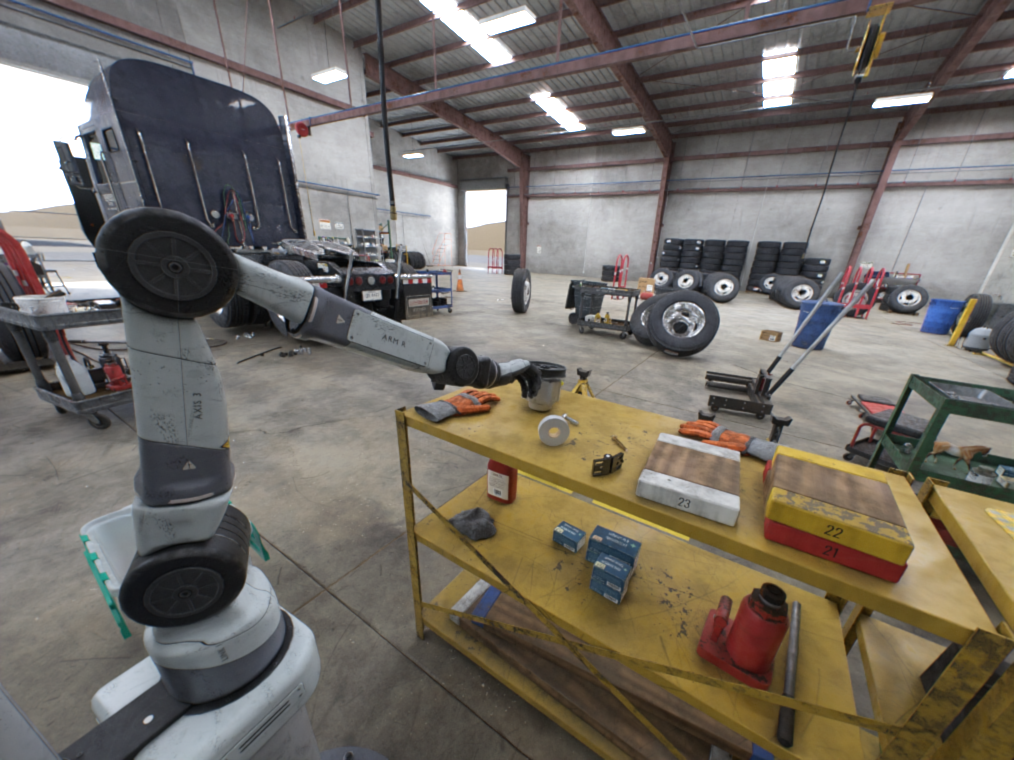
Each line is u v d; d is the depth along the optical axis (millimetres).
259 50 11635
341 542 1840
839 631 954
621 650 879
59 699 1171
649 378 4600
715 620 857
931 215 15592
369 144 15249
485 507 1339
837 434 3337
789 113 15489
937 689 541
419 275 6004
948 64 11248
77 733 1095
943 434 3458
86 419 2882
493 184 25437
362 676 1278
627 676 1121
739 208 18967
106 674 1243
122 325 5746
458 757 1088
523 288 8337
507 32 12198
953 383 1904
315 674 599
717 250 19129
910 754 589
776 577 1775
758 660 801
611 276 20943
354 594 1573
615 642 896
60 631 1367
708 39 4621
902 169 15450
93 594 1512
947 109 14236
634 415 1123
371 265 5776
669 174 20090
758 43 11805
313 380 3933
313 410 3244
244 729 495
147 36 9580
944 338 8610
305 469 2407
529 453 880
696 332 5520
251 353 4723
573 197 23242
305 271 4866
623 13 11099
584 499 2263
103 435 2673
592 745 1040
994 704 523
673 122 17742
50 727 1104
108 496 2068
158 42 9831
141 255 334
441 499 2193
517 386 1309
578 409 1144
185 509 429
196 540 448
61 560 1657
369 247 16352
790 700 673
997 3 8801
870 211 16026
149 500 411
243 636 504
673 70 13677
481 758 1089
